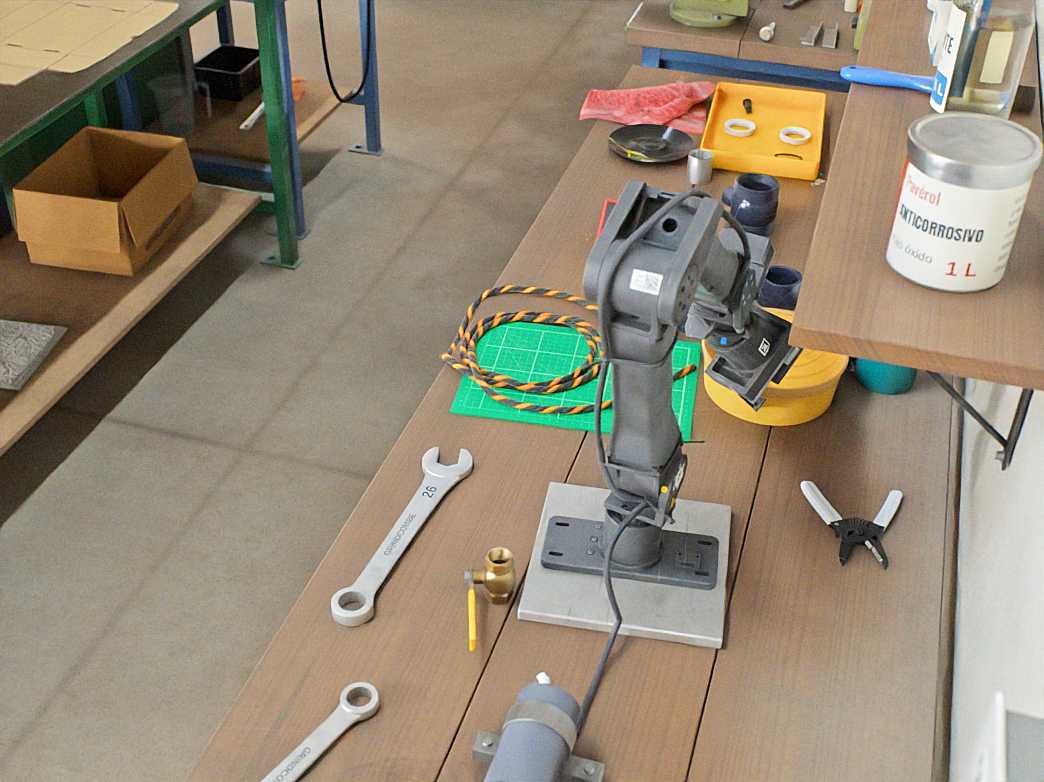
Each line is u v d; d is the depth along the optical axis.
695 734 1.194
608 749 1.178
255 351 3.181
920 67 1.569
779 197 2.079
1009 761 0.748
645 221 1.157
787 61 2.499
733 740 1.189
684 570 1.337
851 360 1.686
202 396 3.024
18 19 2.652
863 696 1.235
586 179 2.117
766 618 1.316
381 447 2.882
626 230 1.143
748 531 1.423
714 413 1.600
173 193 3.157
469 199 3.860
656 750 1.178
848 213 1.256
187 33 3.936
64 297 2.965
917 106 1.472
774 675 1.254
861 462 1.526
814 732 1.198
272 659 1.258
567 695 1.140
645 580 1.334
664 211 1.105
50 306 2.933
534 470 1.502
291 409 2.990
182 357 3.153
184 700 2.285
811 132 2.278
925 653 1.281
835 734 1.197
